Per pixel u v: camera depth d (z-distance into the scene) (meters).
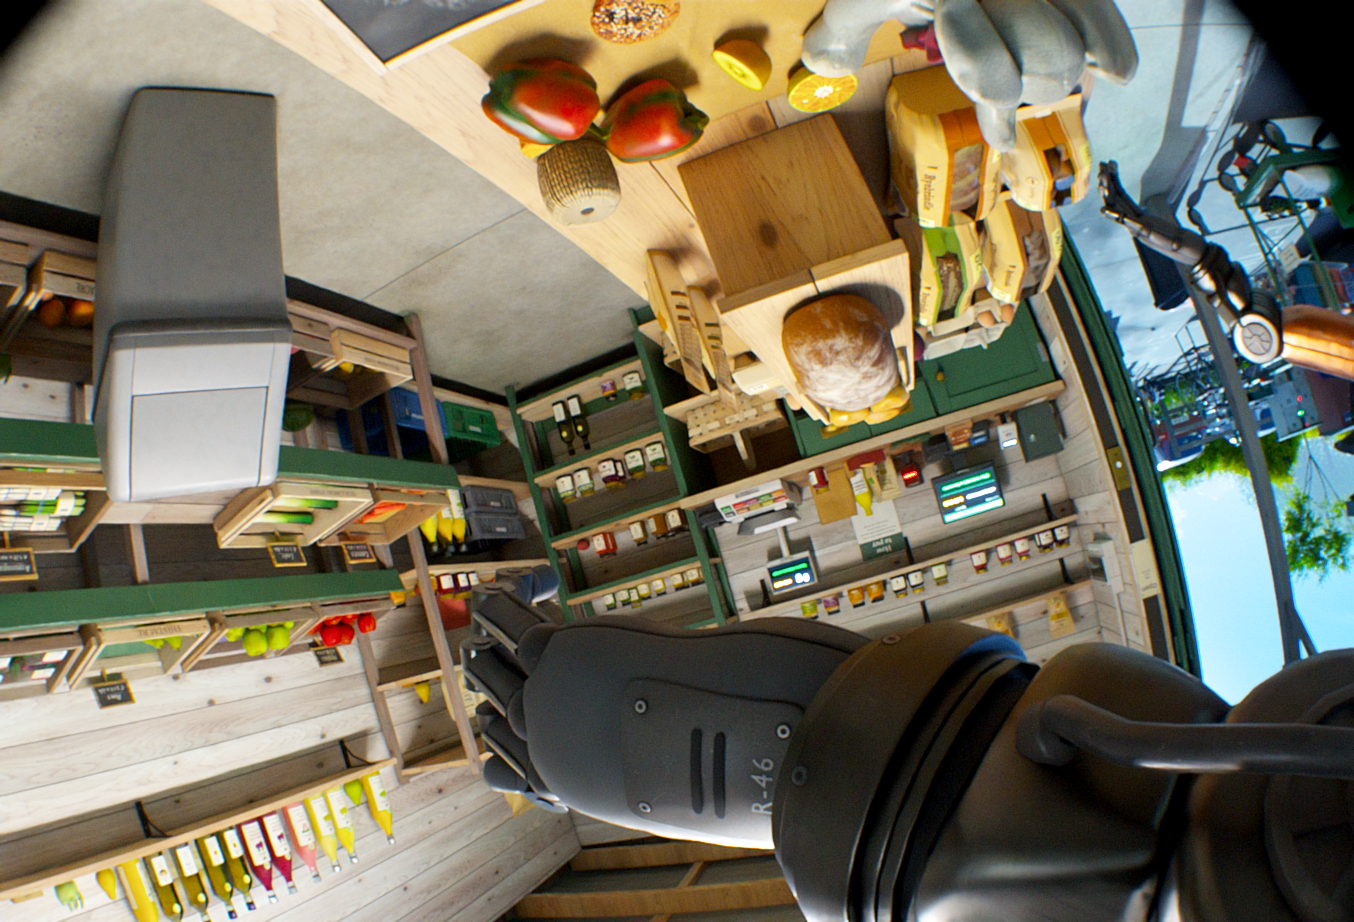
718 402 3.080
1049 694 0.103
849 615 3.391
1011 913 0.089
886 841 0.106
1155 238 0.571
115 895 1.399
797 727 0.129
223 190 1.106
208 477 1.163
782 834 0.123
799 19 0.504
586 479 3.557
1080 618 2.999
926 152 0.626
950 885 0.093
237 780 2.076
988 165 0.649
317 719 2.507
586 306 2.969
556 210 0.645
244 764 2.127
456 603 3.181
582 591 3.538
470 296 2.572
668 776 0.153
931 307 1.116
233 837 1.855
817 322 0.708
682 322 0.920
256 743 2.204
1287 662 2.582
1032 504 3.072
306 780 2.359
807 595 3.344
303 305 1.978
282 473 1.734
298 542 2.115
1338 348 0.459
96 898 1.426
